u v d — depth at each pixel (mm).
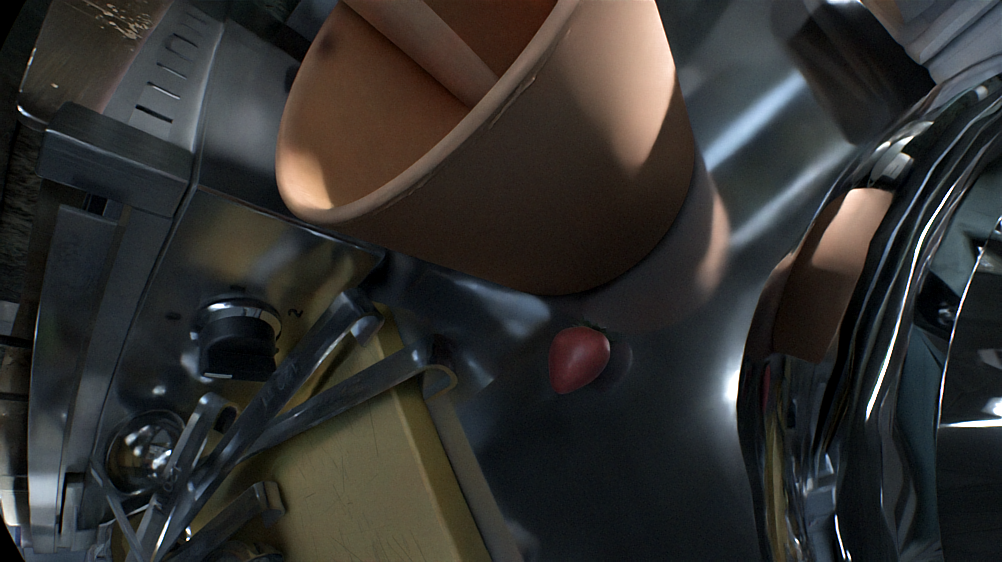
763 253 130
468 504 172
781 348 62
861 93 120
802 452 52
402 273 236
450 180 76
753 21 150
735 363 128
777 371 62
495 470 168
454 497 168
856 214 56
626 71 82
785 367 60
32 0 187
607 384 151
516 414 170
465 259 115
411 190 76
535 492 156
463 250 107
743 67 149
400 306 229
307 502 208
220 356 179
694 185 150
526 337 177
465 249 107
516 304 184
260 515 236
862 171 59
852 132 120
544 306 175
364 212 81
